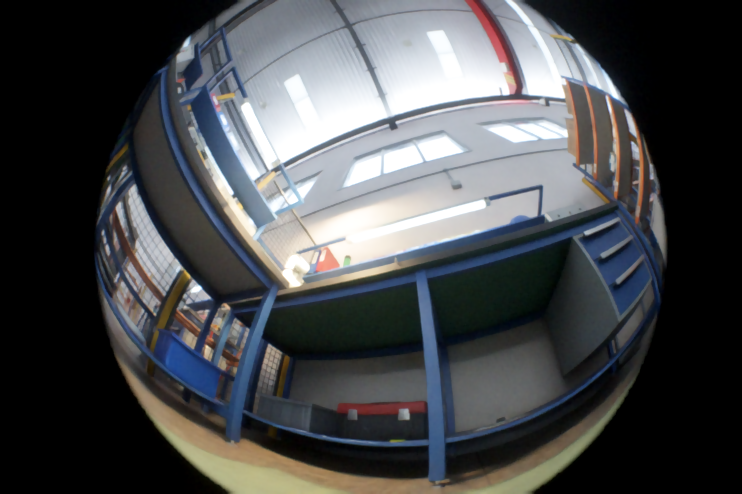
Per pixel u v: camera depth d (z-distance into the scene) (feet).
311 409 2.460
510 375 3.032
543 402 2.227
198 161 1.653
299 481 0.720
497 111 18.598
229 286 3.036
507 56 15.636
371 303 3.200
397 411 2.234
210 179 1.861
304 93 26.163
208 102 2.609
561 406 1.872
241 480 0.266
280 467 0.983
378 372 4.153
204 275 2.906
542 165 7.638
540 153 8.533
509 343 3.525
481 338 3.888
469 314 3.415
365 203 10.347
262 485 0.356
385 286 2.707
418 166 11.695
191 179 1.646
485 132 13.265
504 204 6.669
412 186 9.981
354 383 4.104
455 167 9.895
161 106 0.780
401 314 3.390
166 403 0.683
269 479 0.527
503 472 0.623
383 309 3.301
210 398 1.368
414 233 7.265
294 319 3.666
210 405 1.426
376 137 23.295
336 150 25.984
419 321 3.539
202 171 1.729
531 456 0.674
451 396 3.029
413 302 3.164
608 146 2.675
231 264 2.665
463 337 3.843
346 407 2.464
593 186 5.029
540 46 13.318
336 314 3.451
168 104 0.910
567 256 2.249
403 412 2.184
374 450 2.744
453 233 6.564
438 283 2.868
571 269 2.169
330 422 2.686
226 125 3.268
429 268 2.664
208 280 2.990
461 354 3.815
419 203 8.598
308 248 6.282
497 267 2.652
